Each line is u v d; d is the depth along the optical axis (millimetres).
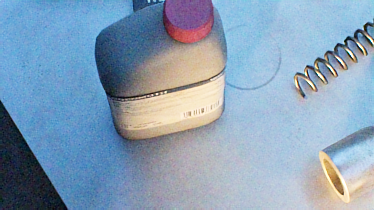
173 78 774
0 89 947
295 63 948
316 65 937
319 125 929
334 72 921
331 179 906
